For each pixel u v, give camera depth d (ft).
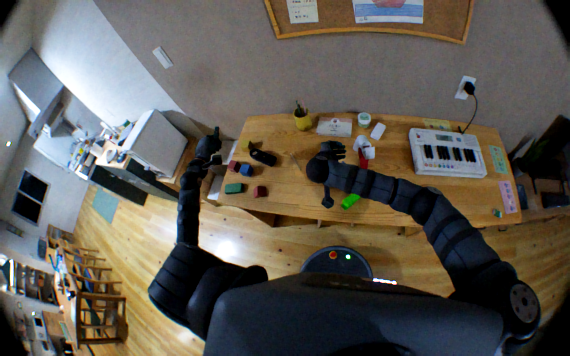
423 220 0.882
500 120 1.442
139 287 4.488
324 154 1.369
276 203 2.191
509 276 0.223
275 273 3.872
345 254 3.059
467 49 1.023
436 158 1.692
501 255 2.020
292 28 1.569
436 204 0.796
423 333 0.177
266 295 0.317
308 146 2.458
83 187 9.410
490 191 1.332
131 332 3.570
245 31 1.711
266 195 2.276
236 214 4.914
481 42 0.839
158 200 6.119
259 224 4.591
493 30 0.619
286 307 0.287
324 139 2.440
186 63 2.223
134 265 4.992
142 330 3.598
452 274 0.481
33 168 4.799
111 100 3.253
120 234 5.966
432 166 1.671
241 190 2.368
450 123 1.947
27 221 3.894
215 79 2.474
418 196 0.931
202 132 3.975
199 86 2.648
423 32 1.131
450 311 0.180
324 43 1.691
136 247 5.362
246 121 3.075
